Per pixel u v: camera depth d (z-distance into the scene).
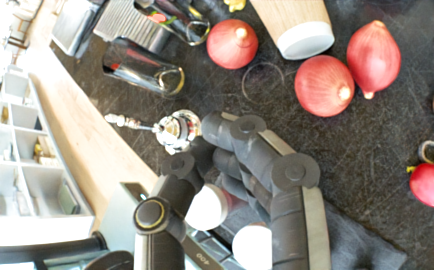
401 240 0.194
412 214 0.194
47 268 0.382
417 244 0.179
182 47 0.419
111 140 1.896
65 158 2.344
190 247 0.484
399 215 0.204
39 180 1.918
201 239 0.879
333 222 0.244
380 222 0.216
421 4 0.205
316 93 0.225
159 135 0.352
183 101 0.397
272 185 0.105
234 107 0.347
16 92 3.443
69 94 2.509
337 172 0.259
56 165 2.135
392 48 0.184
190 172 0.159
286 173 0.102
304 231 0.079
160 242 0.122
